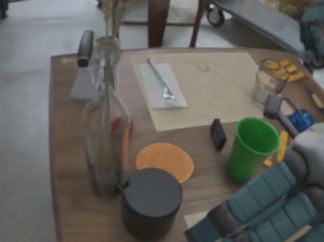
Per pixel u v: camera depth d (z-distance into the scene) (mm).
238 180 534
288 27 2275
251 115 664
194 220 465
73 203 454
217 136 567
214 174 537
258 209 237
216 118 583
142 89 670
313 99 755
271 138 496
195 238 279
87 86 559
